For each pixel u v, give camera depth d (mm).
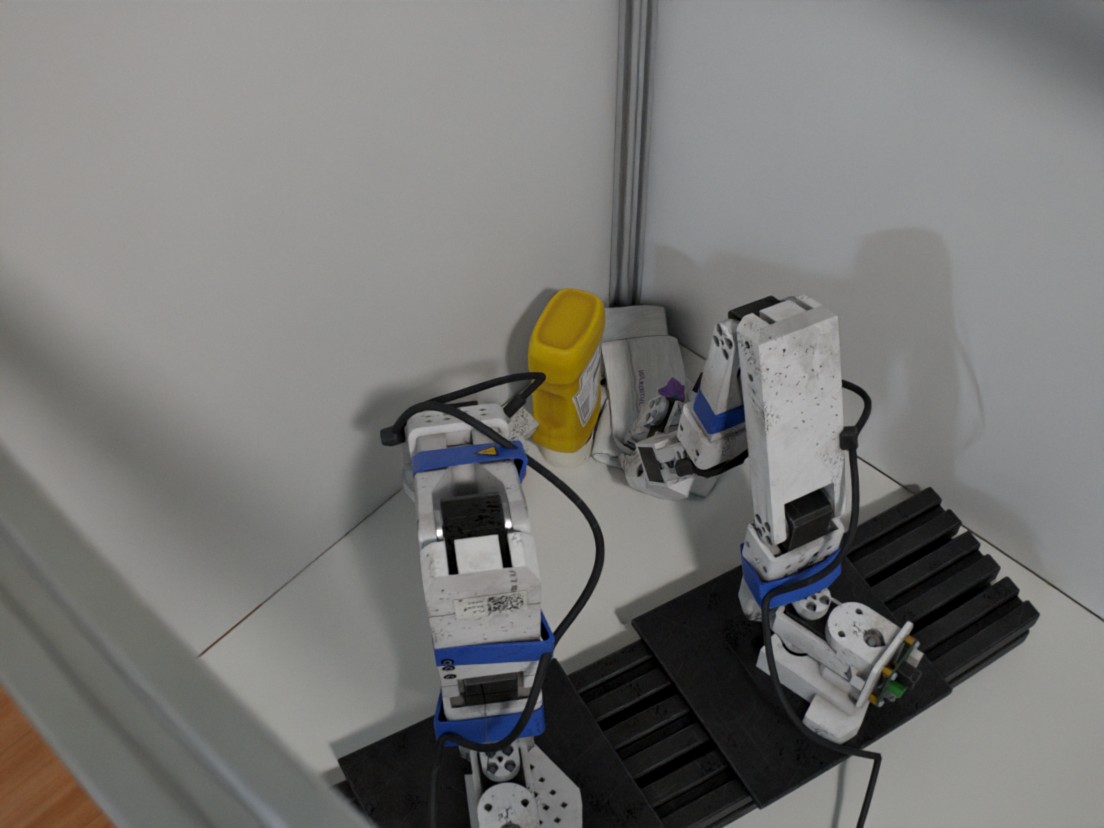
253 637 860
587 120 866
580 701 775
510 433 797
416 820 722
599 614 870
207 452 741
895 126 735
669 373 958
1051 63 622
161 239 618
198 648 844
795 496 689
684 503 931
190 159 603
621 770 743
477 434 648
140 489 709
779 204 853
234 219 653
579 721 765
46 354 596
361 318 791
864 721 758
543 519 924
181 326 665
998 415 817
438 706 665
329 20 624
